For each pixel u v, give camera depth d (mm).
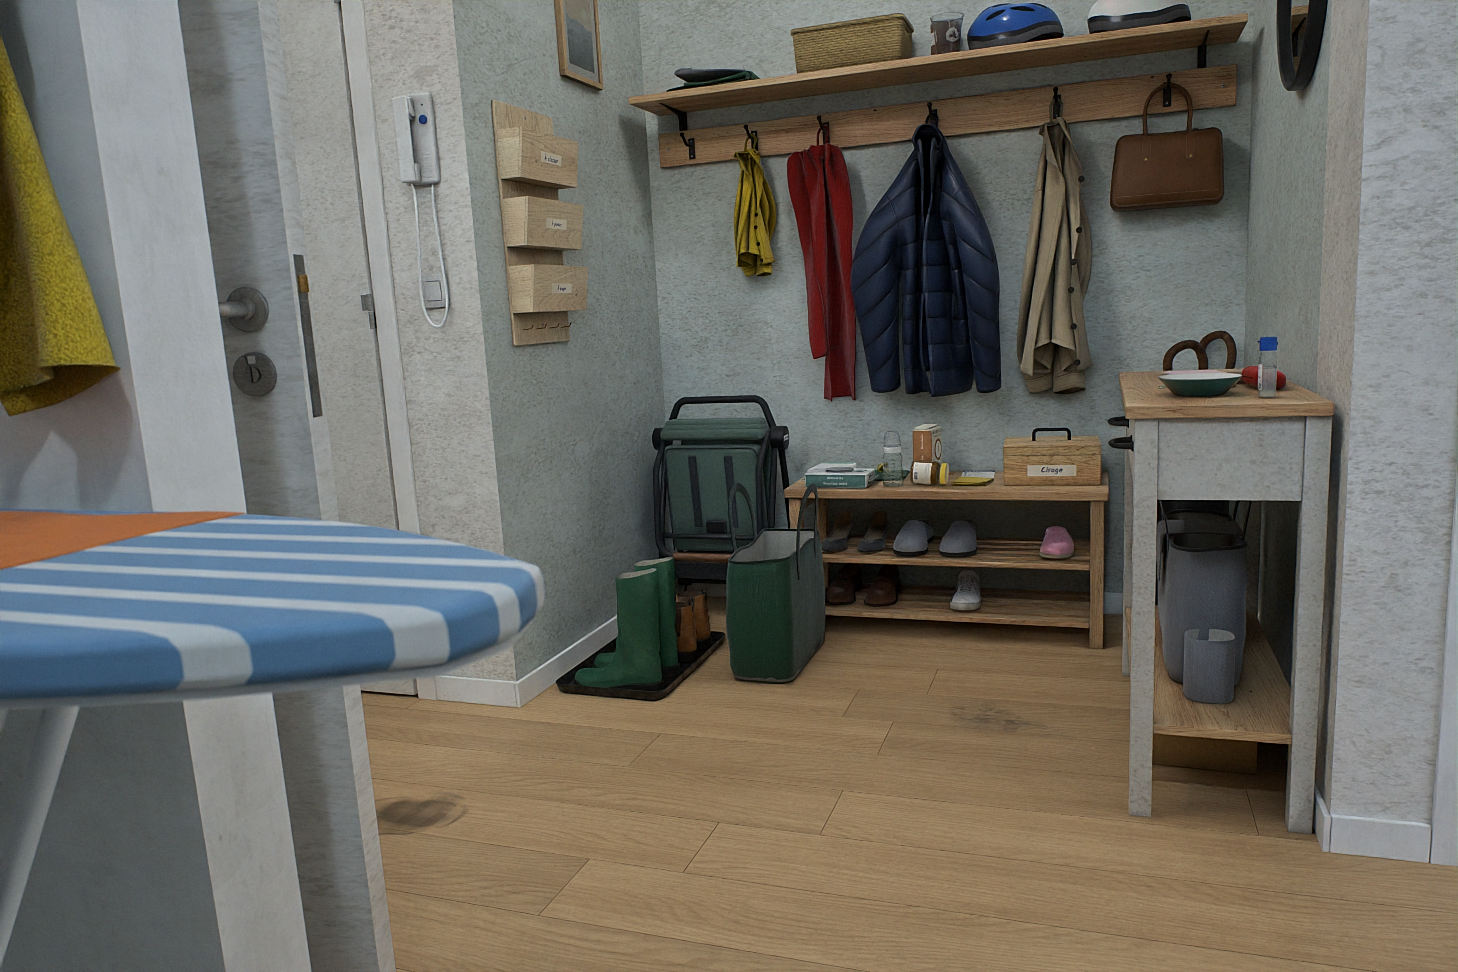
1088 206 3052
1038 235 2983
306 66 2588
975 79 3095
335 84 2569
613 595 3269
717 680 2850
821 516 3457
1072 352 3031
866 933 1663
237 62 1140
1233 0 2831
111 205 835
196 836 930
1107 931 1631
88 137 825
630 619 2721
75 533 734
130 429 867
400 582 539
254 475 1227
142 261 863
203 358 923
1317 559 1794
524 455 2760
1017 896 1741
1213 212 2942
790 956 1615
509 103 2676
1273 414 1766
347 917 1320
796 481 3521
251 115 1149
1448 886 1695
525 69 2748
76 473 899
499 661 2737
